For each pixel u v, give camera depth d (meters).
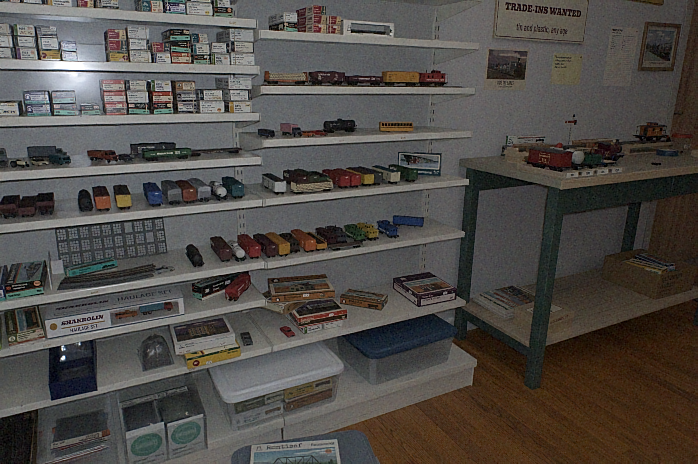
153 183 1.533
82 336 1.403
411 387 1.893
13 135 1.432
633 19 2.509
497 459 1.645
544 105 2.373
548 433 1.771
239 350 1.581
